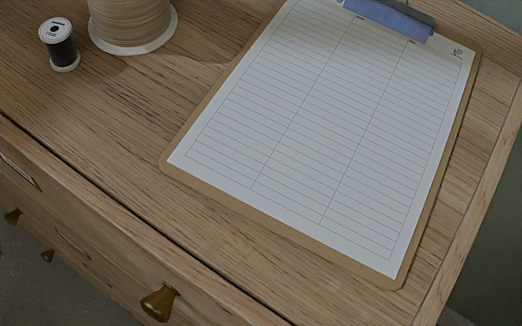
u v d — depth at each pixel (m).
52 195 0.481
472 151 0.441
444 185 0.420
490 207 0.819
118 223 0.388
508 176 0.738
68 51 0.438
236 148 0.419
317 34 0.493
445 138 0.440
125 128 0.427
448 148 0.436
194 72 0.463
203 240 0.381
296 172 0.411
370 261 0.376
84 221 0.473
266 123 0.434
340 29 0.500
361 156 0.424
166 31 0.484
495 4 0.543
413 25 0.500
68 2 0.502
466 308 1.138
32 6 0.497
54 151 0.417
